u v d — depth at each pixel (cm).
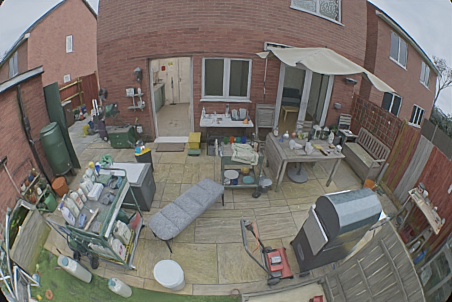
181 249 197.8
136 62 323.6
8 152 106.0
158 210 250.4
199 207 212.8
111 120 386.1
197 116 404.4
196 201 221.2
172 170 338.3
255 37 319.1
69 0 360.0
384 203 251.0
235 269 178.2
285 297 131.4
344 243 132.2
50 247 130.2
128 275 149.3
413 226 166.8
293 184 317.2
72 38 540.6
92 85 589.0
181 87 682.1
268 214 256.7
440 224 83.7
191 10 278.4
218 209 263.2
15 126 123.9
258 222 243.4
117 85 343.2
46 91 200.8
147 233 211.2
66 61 554.9
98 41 276.9
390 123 267.5
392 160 263.6
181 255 190.0
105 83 335.4
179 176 324.5
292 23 300.7
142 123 400.4
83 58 702.2
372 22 318.4
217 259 190.2
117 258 133.1
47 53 386.9
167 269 141.0
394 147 256.7
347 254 165.5
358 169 328.4
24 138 152.6
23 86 129.5
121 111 377.6
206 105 392.2
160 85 617.2
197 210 209.6
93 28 698.0
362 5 247.6
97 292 112.1
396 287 48.7
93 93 608.3
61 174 238.7
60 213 193.6
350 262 114.9
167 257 184.3
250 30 310.6
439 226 80.9
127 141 367.5
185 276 150.3
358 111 384.3
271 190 303.2
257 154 249.4
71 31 505.5
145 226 220.9
